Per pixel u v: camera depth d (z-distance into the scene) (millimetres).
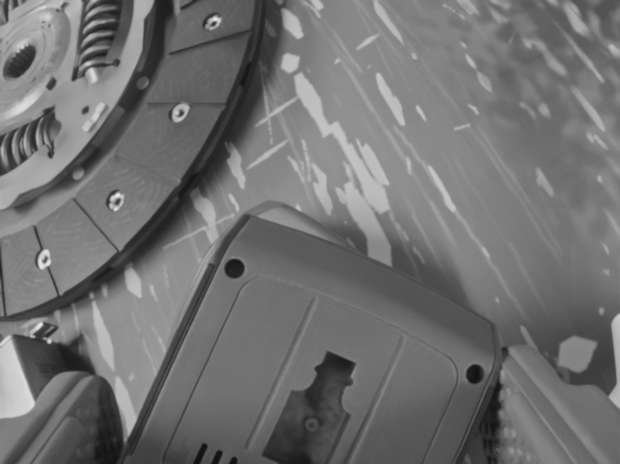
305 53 244
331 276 109
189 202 243
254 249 109
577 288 181
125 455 101
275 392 104
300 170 229
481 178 203
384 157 218
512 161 201
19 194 255
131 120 253
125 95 259
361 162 221
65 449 88
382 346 106
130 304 240
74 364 242
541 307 184
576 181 191
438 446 103
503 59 212
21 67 295
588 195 188
